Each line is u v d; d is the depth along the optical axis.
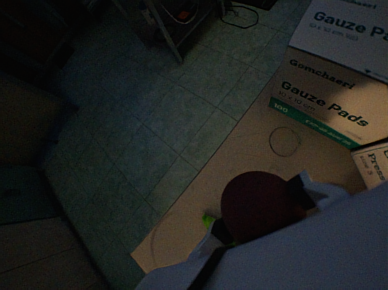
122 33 1.570
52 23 1.309
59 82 1.797
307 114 0.173
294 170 0.192
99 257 1.117
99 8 1.906
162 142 1.128
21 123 1.173
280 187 0.097
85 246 1.179
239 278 0.057
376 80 0.087
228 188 0.113
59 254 0.939
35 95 1.146
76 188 1.324
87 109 1.475
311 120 0.178
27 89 1.075
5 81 0.939
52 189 1.440
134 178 1.145
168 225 0.229
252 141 0.216
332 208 0.051
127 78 1.375
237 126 0.226
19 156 1.300
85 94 1.540
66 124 1.552
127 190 1.145
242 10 1.154
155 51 1.340
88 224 1.208
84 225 1.220
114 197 1.171
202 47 1.192
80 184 1.315
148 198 1.081
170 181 1.056
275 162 0.202
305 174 0.088
